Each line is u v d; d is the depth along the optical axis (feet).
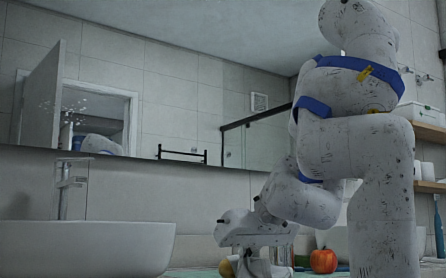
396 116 2.048
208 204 4.805
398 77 2.193
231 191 5.020
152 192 4.431
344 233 4.405
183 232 4.563
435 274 4.291
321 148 2.082
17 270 2.447
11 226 2.461
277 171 2.740
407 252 1.894
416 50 8.067
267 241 3.125
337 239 4.456
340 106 2.259
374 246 1.910
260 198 2.918
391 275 1.864
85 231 2.550
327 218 2.567
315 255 3.817
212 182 4.886
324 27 2.680
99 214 4.074
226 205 4.946
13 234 2.454
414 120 6.574
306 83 2.305
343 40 2.529
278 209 2.522
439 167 7.847
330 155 2.069
